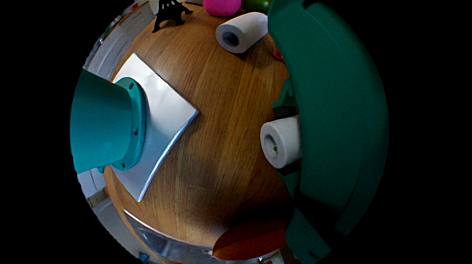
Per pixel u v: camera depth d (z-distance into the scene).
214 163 0.101
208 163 0.100
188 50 0.095
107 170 0.074
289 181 0.070
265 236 0.092
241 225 0.079
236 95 0.103
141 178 0.078
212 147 0.100
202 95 0.099
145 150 0.080
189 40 0.095
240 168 0.104
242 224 0.081
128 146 0.068
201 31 0.096
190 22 0.093
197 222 0.098
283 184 0.112
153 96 0.081
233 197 0.103
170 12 0.057
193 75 0.097
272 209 0.111
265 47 0.108
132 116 0.069
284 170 0.078
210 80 0.100
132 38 0.343
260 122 0.106
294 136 0.065
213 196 0.101
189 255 0.151
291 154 0.063
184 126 0.087
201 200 0.099
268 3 0.054
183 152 0.097
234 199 0.104
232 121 0.103
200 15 0.094
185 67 0.096
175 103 0.084
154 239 0.110
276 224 0.064
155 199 0.090
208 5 0.066
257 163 0.106
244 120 0.104
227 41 0.088
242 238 0.054
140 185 0.078
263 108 0.107
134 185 0.076
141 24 0.291
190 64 0.096
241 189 0.104
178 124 0.085
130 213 0.077
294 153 0.064
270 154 0.090
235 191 0.104
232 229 0.076
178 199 0.095
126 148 0.065
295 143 0.063
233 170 0.103
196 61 0.097
